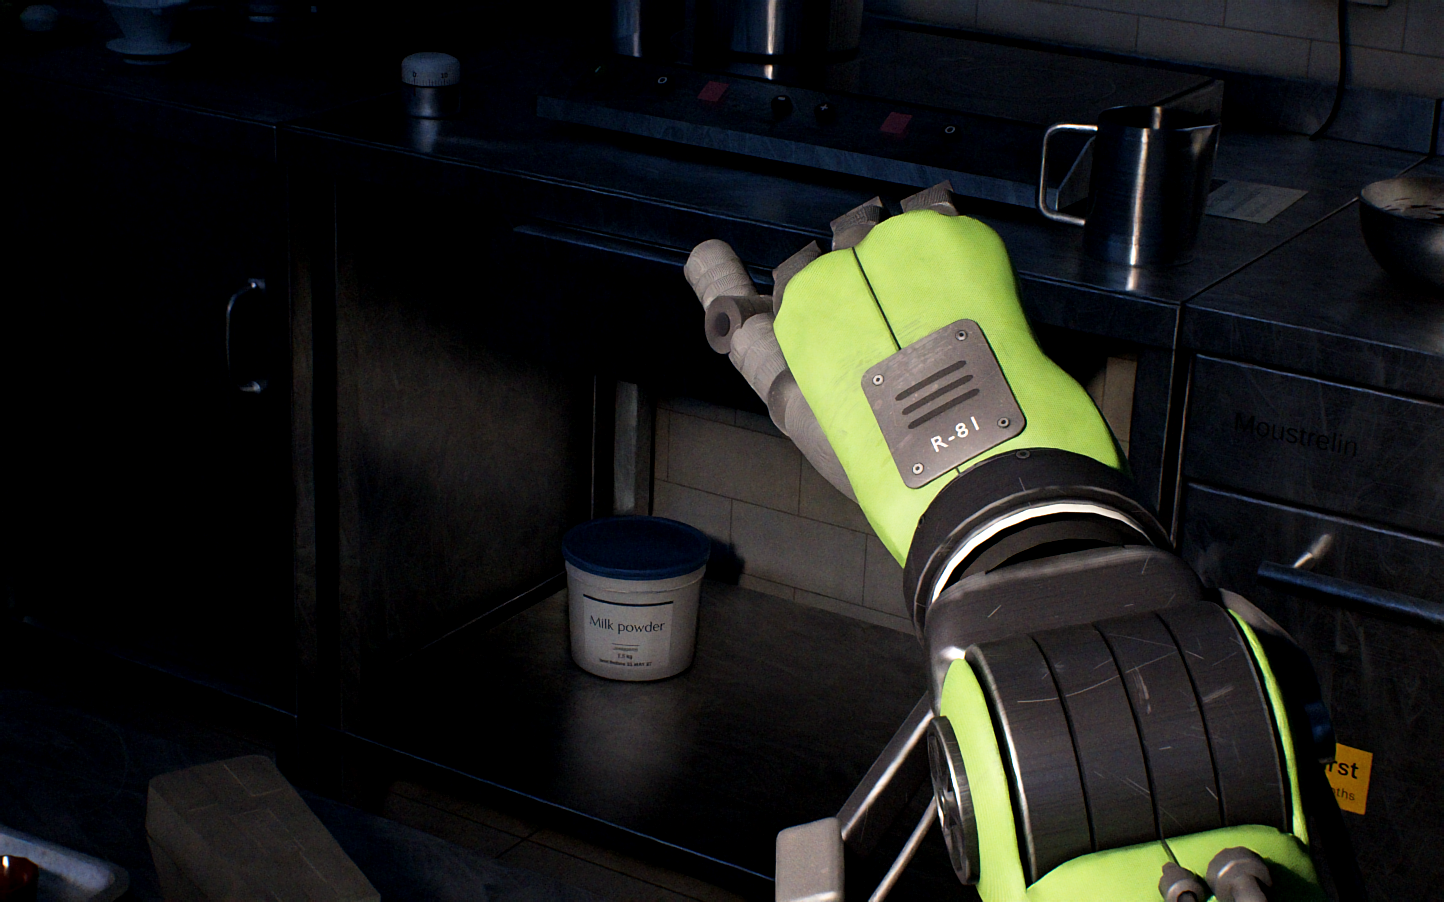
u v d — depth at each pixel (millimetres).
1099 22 2956
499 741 2954
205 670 3100
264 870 1139
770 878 2687
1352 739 2274
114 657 3135
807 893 626
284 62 2961
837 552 3346
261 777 1220
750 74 2676
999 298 680
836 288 696
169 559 3078
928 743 598
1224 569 2295
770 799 2847
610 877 3075
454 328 3099
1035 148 2490
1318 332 2173
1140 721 559
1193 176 2312
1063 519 624
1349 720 2270
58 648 3185
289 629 2965
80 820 1312
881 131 2562
